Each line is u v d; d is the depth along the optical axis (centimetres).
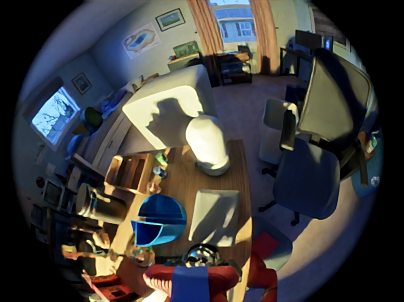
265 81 185.4
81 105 163.6
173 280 5.1
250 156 110.9
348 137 23.0
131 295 10.3
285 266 38.9
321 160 42.9
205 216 20.9
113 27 104.1
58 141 110.5
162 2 80.6
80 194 21.1
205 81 64.4
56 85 79.4
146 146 168.0
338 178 30.1
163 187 35.2
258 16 87.3
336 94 21.7
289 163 50.2
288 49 115.8
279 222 66.8
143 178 35.7
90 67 159.9
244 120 140.5
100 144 148.6
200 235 18.7
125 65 203.0
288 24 79.0
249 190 27.3
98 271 16.1
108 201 26.5
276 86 167.2
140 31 133.8
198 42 169.4
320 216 29.2
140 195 35.7
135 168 42.2
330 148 56.0
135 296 10.5
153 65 214.4
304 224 54.7
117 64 195.4
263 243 43.4
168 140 85.5
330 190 30.9
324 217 27.2
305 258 33.5
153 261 20.9
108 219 25.3
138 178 39.4
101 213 22.9
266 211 76.9
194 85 48.3
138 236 17.0
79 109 160.5
